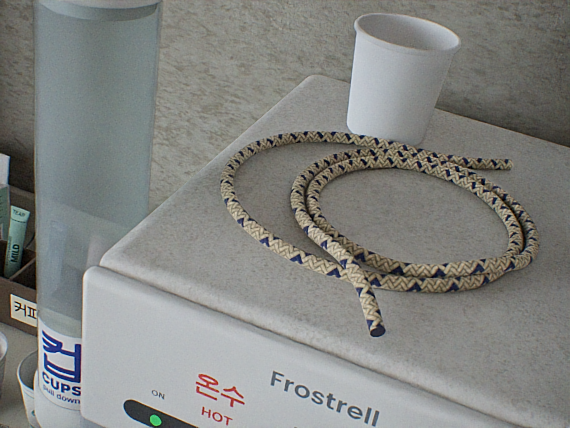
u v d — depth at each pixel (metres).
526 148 0.791
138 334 0.535
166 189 1.139
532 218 0.672
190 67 1.037
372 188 0.675
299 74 0.983
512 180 0.727
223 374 0.521
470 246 0.620
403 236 0.618
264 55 0.990
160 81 1.064
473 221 0.653
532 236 0.625
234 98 1.033
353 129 0.759
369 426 0.494
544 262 0.616
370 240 0.606
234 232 0.588
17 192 1.232
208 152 1.084
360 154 0.707
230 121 1.050
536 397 0.484
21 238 1.074
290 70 0.986
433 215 0.652
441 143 0.772
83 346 0.563
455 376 0.489
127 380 0.559
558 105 0.882
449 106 0.929
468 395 0.481
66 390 0.673
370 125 0.741
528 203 0.694
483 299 0.562
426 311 0.541
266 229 0.579
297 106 0.796
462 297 0.561
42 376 0.684
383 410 0.484
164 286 0.531
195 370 0.530
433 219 0.646
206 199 0.622
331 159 0.687
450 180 0.700
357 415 0.493
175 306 0.516
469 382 0.487
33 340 1.054
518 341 0.528
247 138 0.721
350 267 0.539
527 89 0.887
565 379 0.502
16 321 1.059
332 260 0.576
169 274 0.536
